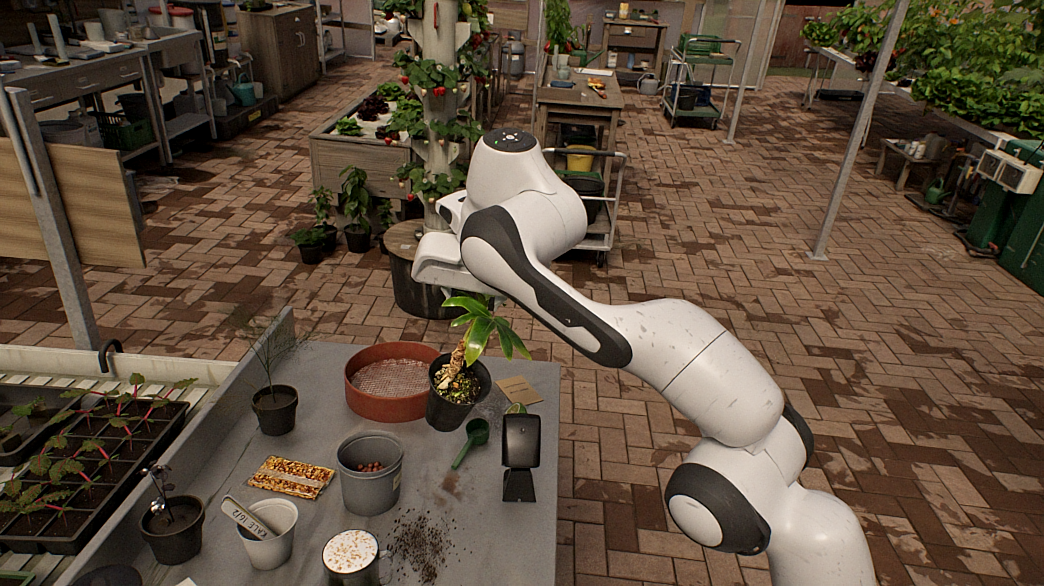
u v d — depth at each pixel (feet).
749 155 22.853
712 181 20.116
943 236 17.103
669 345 2.541
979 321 13.278
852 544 2.532
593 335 2.561
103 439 5.143
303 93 26.331
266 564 3.847
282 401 4.841
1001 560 8.149
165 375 6.060
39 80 13.404
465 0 21.861
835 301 13.650
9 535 4.400
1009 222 15.790
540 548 4.111
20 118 5.179
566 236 2.806
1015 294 14.416
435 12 9.931
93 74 14.919
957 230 17.271
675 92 26.093
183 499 3.979
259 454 4.677
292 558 3.956
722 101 30.331
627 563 7.594
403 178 11.787
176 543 3.790
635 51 32.085
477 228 2.636
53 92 13.871
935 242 16.735
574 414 9.846
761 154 22.993
